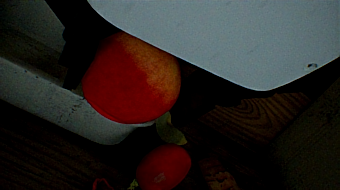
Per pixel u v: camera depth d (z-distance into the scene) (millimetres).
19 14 359
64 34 115
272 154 485
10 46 325
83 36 118
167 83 161
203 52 106
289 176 426
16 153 224
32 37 370
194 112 164
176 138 354
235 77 121
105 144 288
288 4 80
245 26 90
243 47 100
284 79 118
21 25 366
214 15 87
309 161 408
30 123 258
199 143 428
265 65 109
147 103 157
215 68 116
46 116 264
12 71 232
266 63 108
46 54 359
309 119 450
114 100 153
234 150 485
